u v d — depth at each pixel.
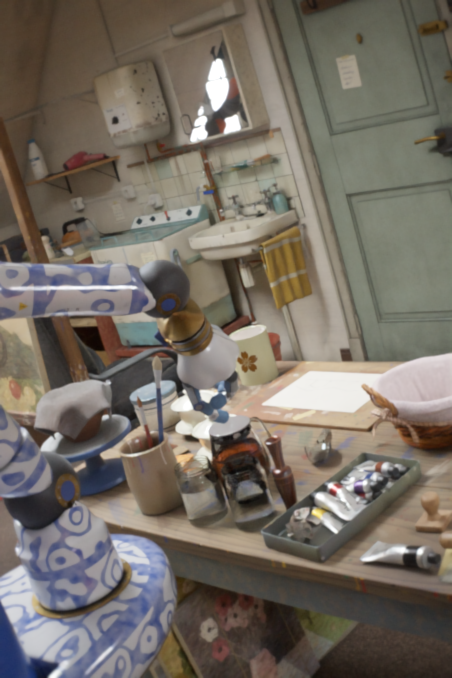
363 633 2.132
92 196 4.941
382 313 3.897
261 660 1.917
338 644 2.119
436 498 1.178
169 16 3.997
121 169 4.677
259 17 3.634
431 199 3.474
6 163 1.868
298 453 1.582
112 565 1.150
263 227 3.784
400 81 3.340
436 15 3.103
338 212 3.819
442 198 3.436
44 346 2.697
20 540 1.128
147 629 1.096
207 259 4.028
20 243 4.999
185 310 1.042
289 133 3.820
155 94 4.142
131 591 1.140
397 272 3.741
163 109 4.181
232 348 1.123
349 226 3.810
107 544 1.151
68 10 4.445
